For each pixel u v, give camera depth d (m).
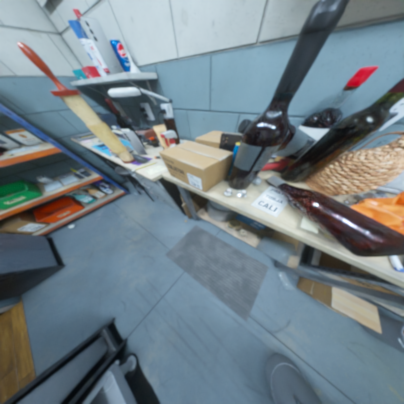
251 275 0.797
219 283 0.771
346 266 0.613
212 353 0.574
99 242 1.016
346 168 0.246
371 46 0.252
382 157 0.206
